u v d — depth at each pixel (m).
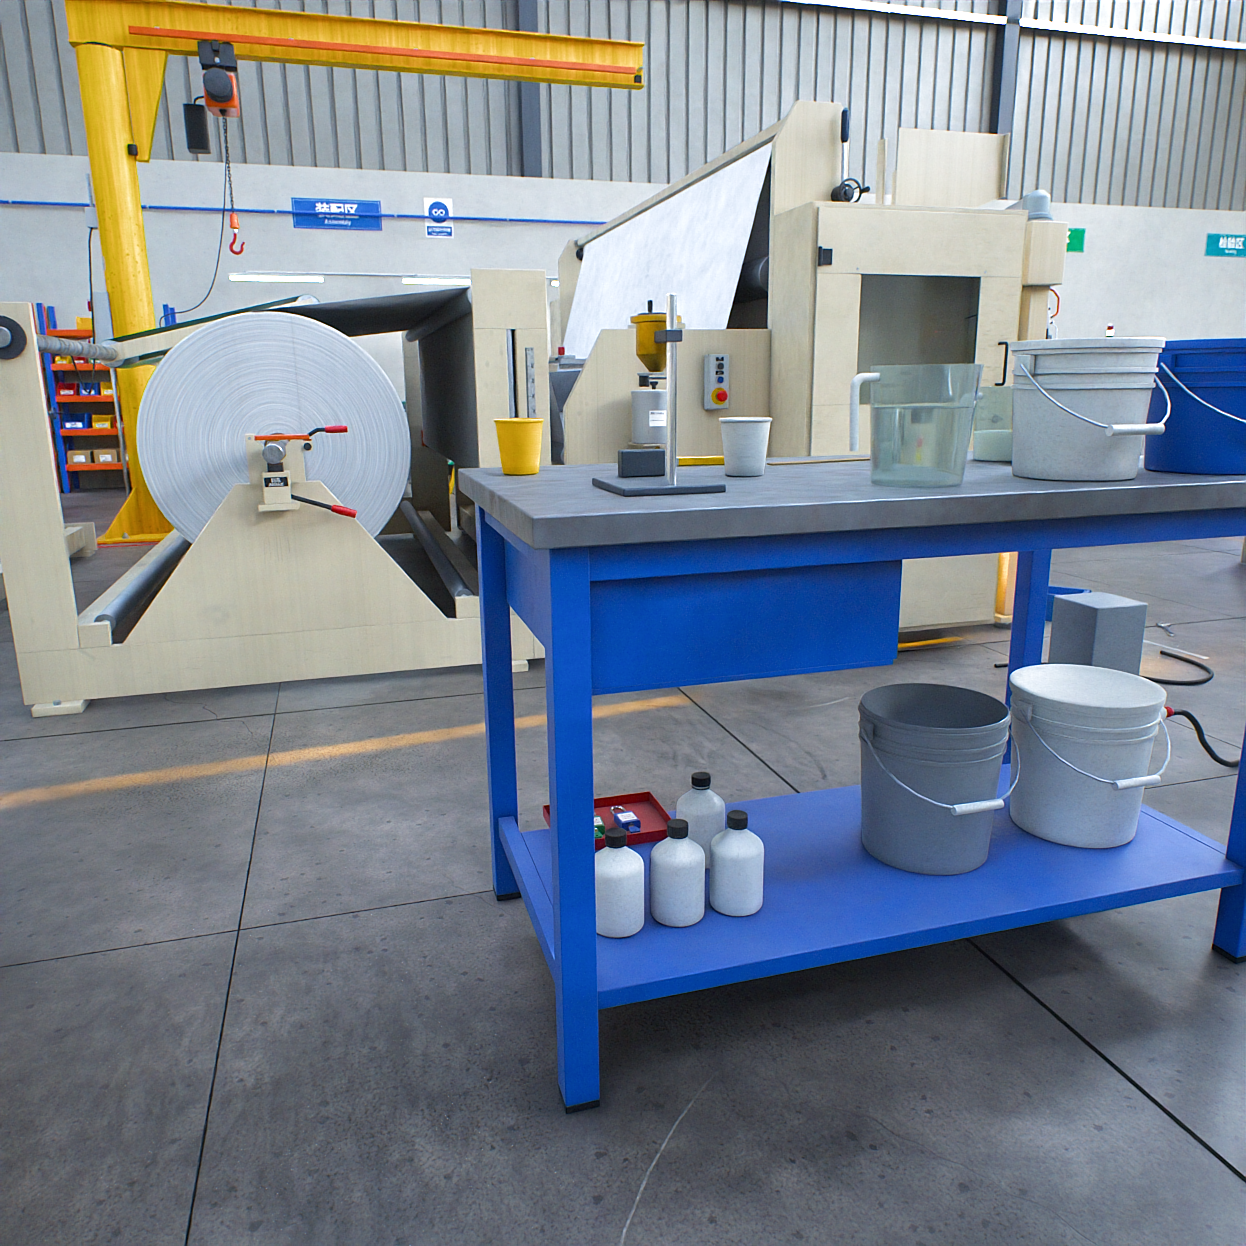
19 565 2.948
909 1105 1.361
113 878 2.018
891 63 11.546
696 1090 1.395
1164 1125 1.319
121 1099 1.390
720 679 1.313
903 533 1.308
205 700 3.161
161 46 6.143
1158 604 4.337
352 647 3.291
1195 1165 1.252
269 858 2.096
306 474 3.357
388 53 6.430
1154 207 12.819
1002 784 1.996
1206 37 12.667
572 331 6.085
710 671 1.306
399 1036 1.518
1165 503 1.380
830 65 11.344
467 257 10.514
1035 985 1.627
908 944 1.471
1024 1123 1.326
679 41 10.803
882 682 3.265
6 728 2.921
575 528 1.140
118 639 3.943
